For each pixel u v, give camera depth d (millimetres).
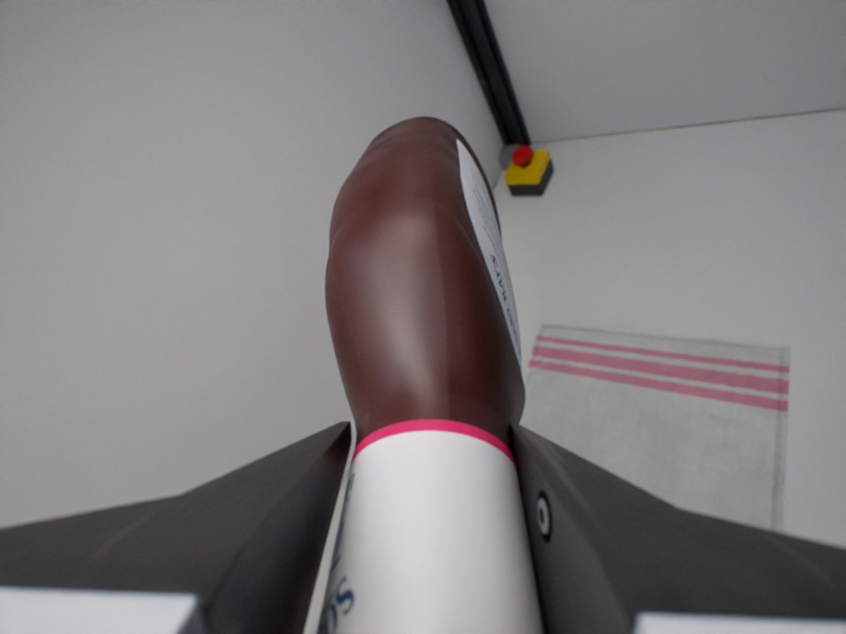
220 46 387
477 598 56
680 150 630
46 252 323
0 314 311
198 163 394
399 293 96
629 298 555
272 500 56
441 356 91
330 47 476
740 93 568
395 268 97
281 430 540
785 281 467
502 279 125
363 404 95
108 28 323
